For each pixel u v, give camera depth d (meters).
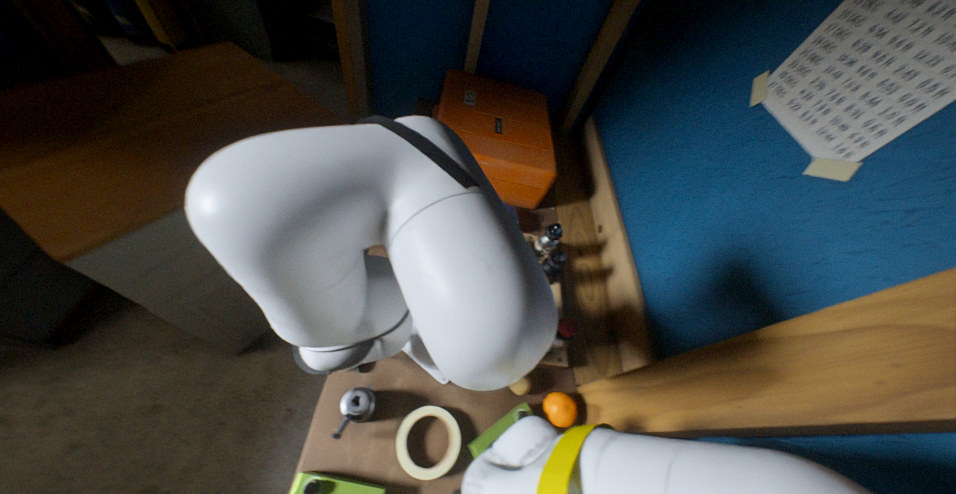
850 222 0.347
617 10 0.823
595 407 0.533
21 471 0.949
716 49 0.579
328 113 1.003
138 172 0.733
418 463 0.476
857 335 0.231
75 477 0.968
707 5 0.621
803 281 0.381
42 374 1.080
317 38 2.413
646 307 0.636
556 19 0.900
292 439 1.145
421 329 0.149
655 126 0.716
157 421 1.084
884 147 0.331
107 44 2.025
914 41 0.321
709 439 0.462
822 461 0.336
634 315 0.643
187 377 1.172
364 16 0.894
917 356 0.201
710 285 0.505
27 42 1.054
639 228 0.708
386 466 0.464
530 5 0.876
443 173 0.156
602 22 0.898
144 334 1.213
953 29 0.296
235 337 1.181
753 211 0.457
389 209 0.158
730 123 0.522
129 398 1.100
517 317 0.129
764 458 0.135
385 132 0.163
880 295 0.223
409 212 0.151
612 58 0.993
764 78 0.473
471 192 0.155
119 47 2.036
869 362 0.222
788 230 0.407
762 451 0.142
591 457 0.206
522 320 0.130
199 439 1.085
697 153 0.580
